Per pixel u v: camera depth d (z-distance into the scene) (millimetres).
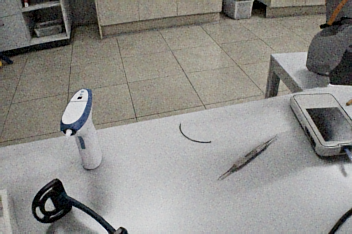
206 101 2044
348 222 421
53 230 437
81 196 492
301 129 610
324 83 948
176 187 504
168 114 1942
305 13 3493
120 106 2036
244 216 450
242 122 638
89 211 418
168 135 614
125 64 2540
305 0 3313
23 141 1771
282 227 428
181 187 503
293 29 3105
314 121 589
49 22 3024
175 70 2415
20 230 434
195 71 2389
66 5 2973
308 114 608
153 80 2300
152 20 3097
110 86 2256
